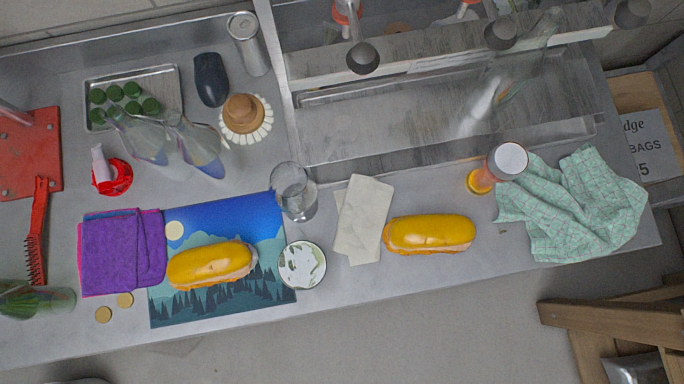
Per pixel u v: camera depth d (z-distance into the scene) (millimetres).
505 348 1558
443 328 1577
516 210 867
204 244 876
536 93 874
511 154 728
